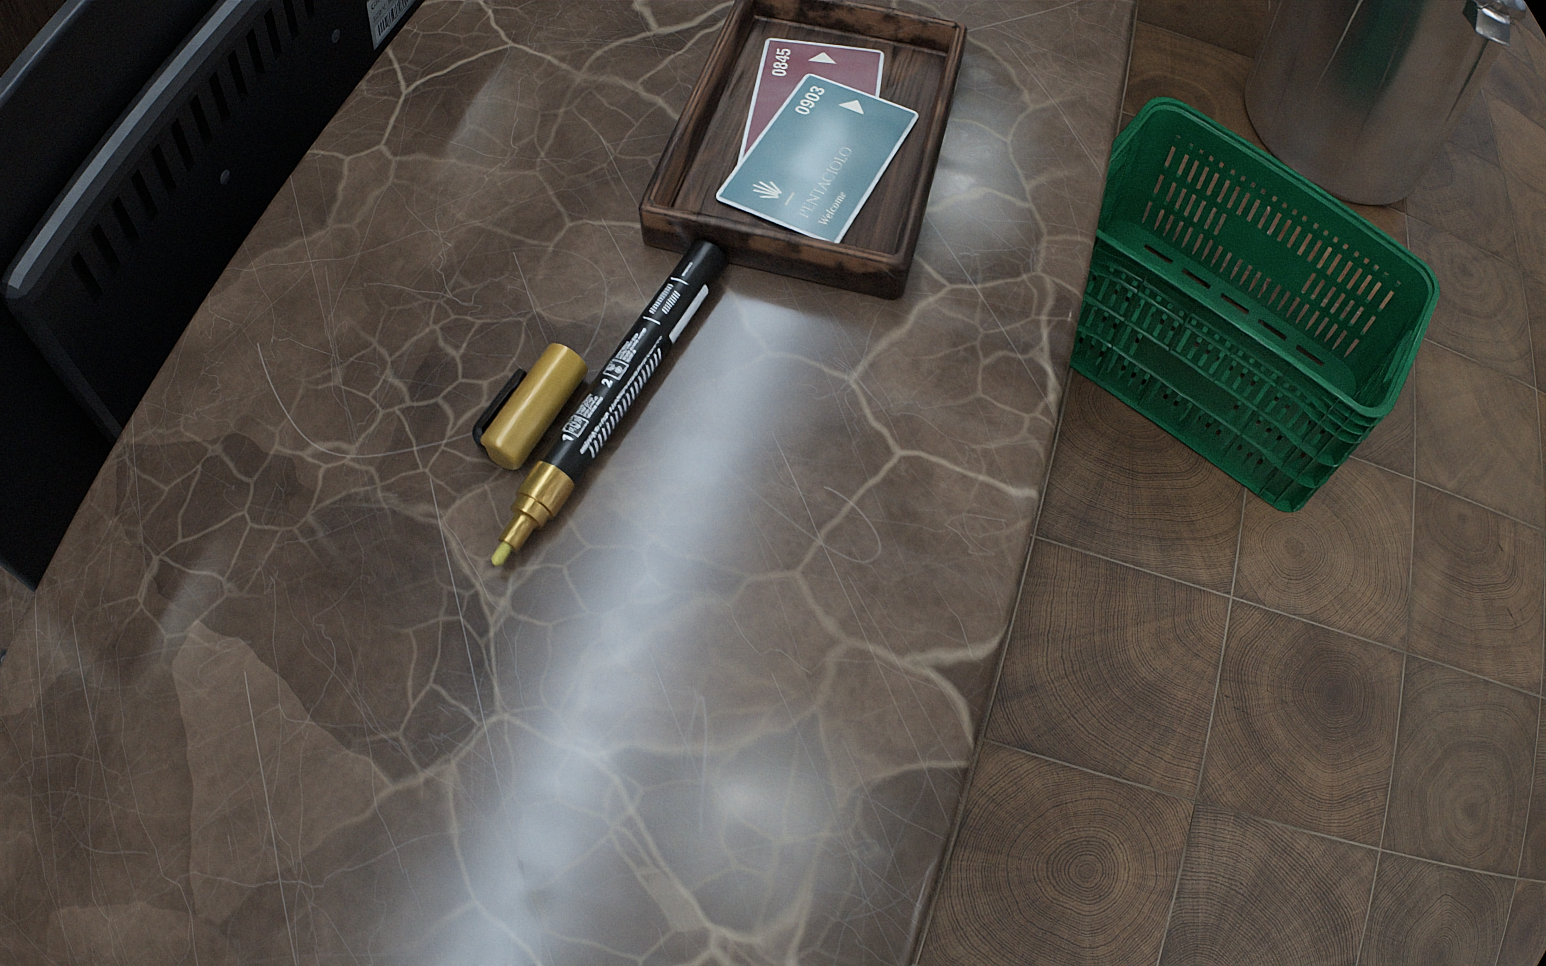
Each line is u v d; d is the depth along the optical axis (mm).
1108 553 1552
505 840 318
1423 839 1335
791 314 404
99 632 347
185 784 324
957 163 439
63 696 336
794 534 364
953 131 448
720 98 450
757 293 409
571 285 411
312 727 334
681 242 410
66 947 295
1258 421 1652
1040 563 1546
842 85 452
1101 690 1458
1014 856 1358
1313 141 1791
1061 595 1523
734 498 370
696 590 355
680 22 481
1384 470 1611
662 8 487
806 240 392
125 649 345
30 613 350
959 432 381
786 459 377
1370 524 1567
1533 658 1452
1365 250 1489
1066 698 1454
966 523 365
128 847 313
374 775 327
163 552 362
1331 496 1590
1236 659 1474
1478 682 1440
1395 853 1332
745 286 410
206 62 396
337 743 331
